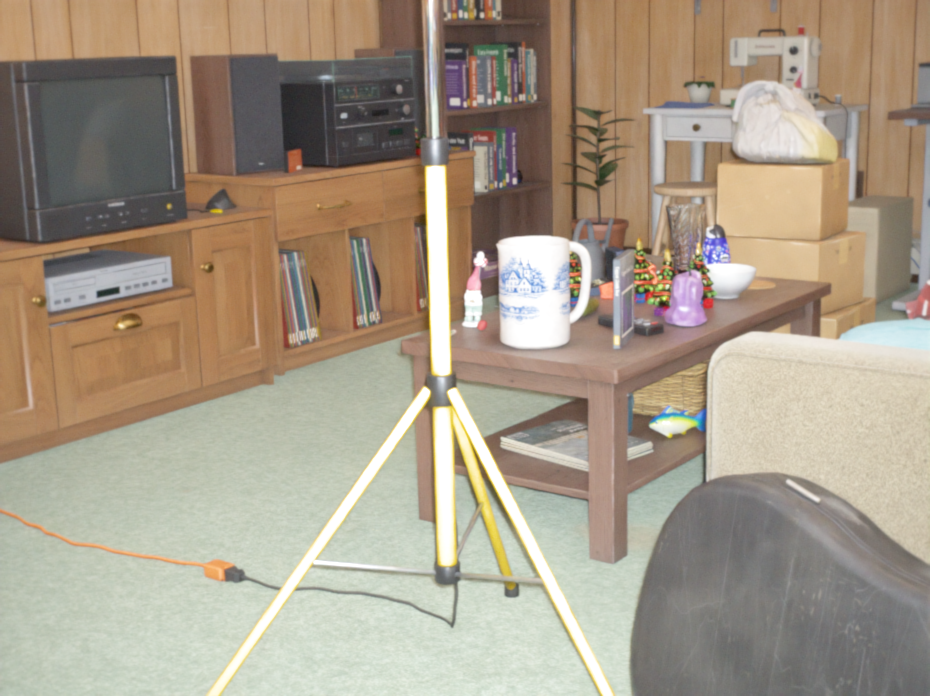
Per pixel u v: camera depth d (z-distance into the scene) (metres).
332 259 4.789
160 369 4.041
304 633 2.597
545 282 2.917
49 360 3.717
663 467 3.065
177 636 2.598
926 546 2.037
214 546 3.051
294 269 4.587
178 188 4.023
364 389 4.357
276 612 2.240
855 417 2.051
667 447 3.206
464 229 5.303
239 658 2.240
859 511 1.975
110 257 4.080
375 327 4.912
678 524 2.035
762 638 1.938
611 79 6.541
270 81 4.573
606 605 2.688
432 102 2.125
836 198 3.884
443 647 2.523
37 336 3.677
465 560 2.934
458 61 5.520
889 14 5.724
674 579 2.041
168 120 3.970
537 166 6.068
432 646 2.529
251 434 3.898
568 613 2.114
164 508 3.305
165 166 3.990
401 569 2.282
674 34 6.307
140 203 3.916
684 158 6.398
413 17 5.385
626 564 2.890
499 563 2.660
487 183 5.748
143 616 2.692
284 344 4.602
